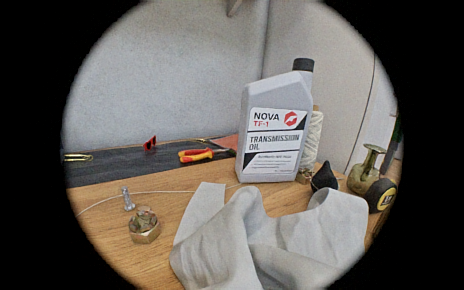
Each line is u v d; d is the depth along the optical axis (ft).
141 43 1.293
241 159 0.998
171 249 0.576
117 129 1.448
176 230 0.667
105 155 1.259
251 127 0.909
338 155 1.428
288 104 0.887
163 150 1.471
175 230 0.666
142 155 1.320
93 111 1.273
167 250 0.569
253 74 2.096
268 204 0.884
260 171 1.041
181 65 1.569
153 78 1.470
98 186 0.874
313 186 0.883
